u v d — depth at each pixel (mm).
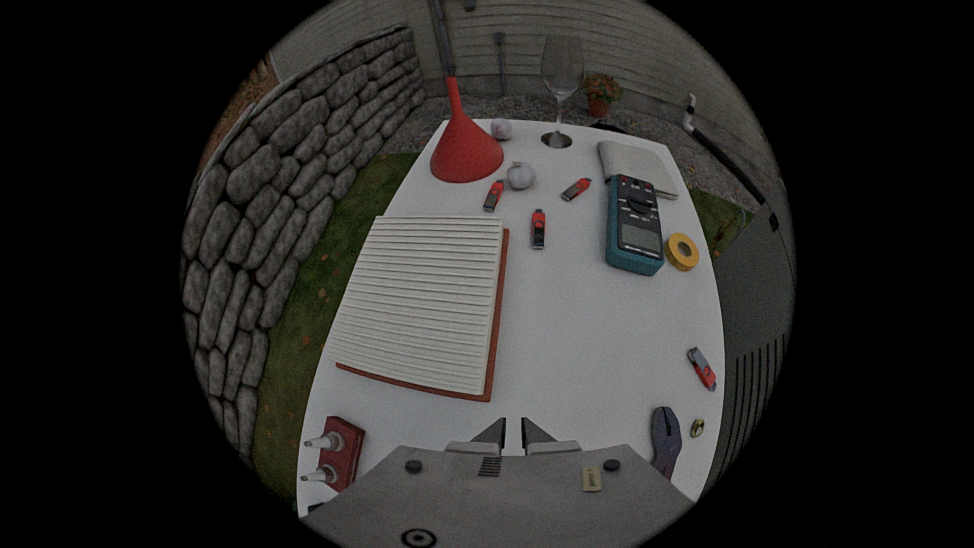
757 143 1258
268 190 941
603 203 365
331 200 1471
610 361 251
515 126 503
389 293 274
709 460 152
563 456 69
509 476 59
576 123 1799
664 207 352
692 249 290
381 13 1340
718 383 205
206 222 551
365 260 302
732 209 1232
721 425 520
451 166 402
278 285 1123
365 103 1553
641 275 298
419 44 1755
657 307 273
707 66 991
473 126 379
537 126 497
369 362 238
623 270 305
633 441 201
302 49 1516
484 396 242
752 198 1281
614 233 295
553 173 409
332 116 1267
